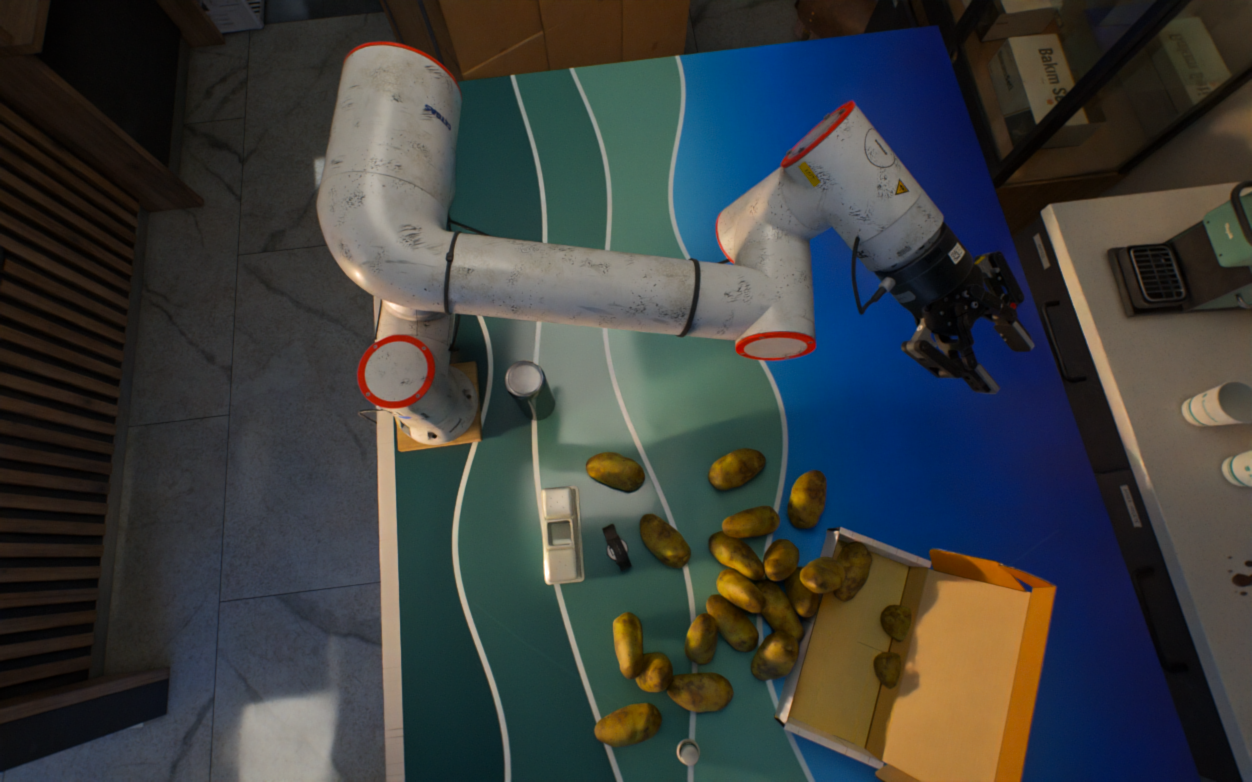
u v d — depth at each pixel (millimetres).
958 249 558
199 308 2144
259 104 2379
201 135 2343
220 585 1889
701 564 1044
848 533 992
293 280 2169
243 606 1870
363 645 1834
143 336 2118
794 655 929
